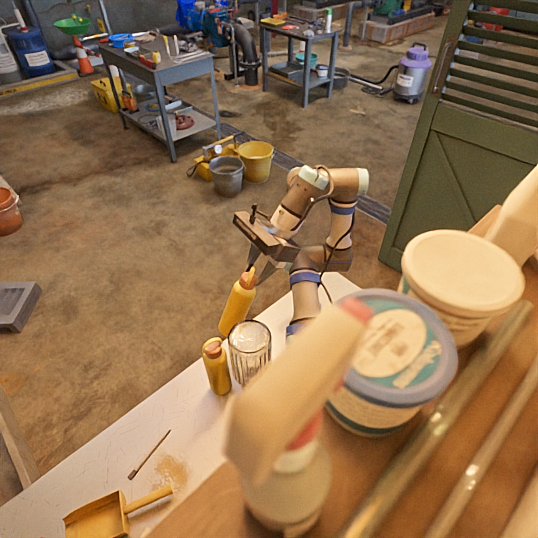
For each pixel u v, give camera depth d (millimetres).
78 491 786
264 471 177
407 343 342
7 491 1502
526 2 1281
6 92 4372
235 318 890
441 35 6280
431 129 1764
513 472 363
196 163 3128
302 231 2687
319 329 188
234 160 2978
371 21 6013
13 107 4224
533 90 1397
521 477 360
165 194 3014
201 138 3690
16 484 1519
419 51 3916
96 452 840
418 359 330
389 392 307
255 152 3170
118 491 754
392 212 2169
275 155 3473
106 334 2069
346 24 5497
